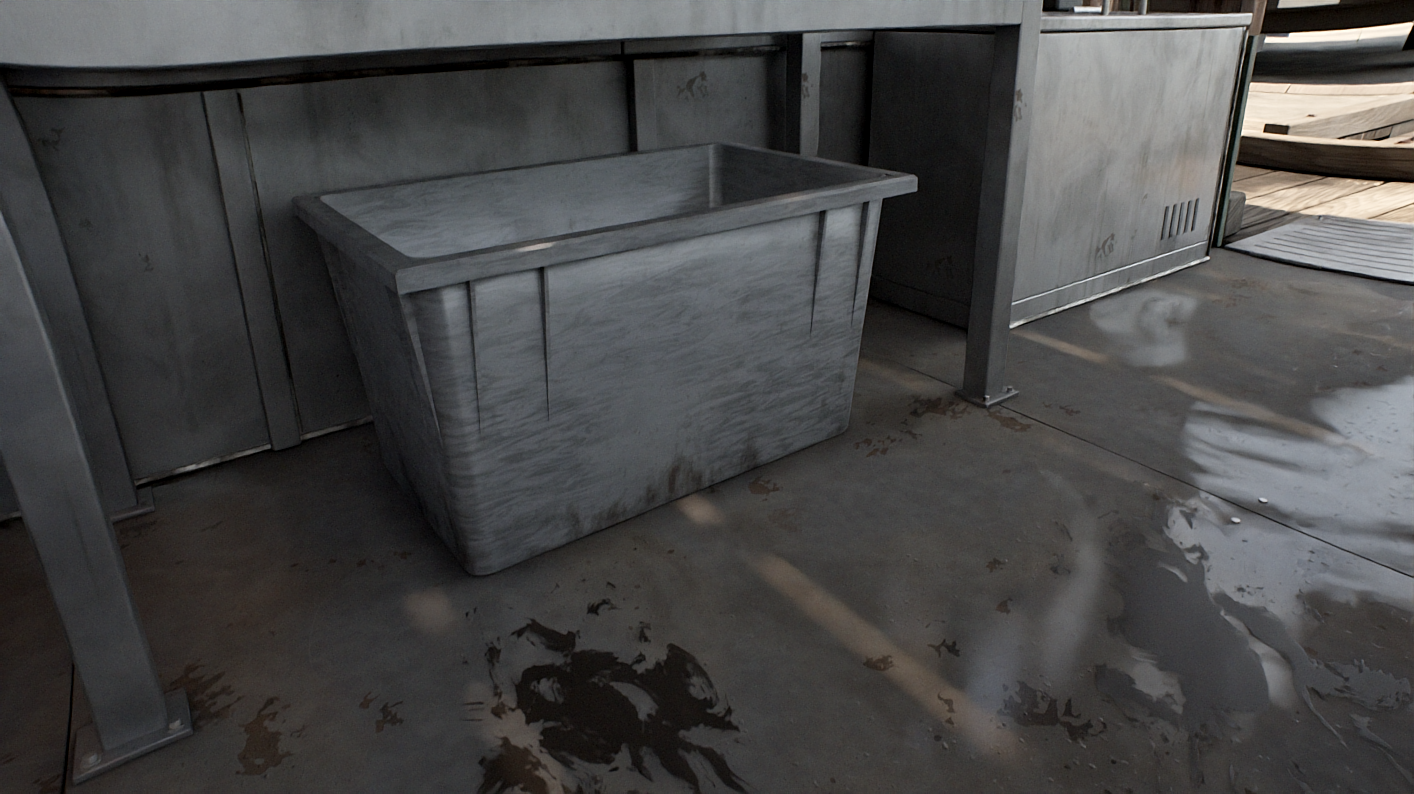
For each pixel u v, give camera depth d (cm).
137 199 93.3
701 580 82.2
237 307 102.4
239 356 104.0
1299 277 167.3
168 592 81.7
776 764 62.3
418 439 84.2
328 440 110.7
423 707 67.9
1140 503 93.2
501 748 64.0
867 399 119.0
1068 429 109.6
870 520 91.2
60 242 84.9
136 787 61.0
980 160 133.4
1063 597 78.9
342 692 69.5
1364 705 66.0
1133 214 156.9
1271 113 411.3
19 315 53.3
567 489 85.4
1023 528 89.3
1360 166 257.0
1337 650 71.4
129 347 96.7
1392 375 123.1
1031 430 109.6
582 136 122.3
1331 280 165.2
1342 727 64.1
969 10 94.9
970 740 63.9
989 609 77.6
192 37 54.4
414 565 85.4
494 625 76.9
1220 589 79.2
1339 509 91.0
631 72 122.4
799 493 96.4
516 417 79.0
